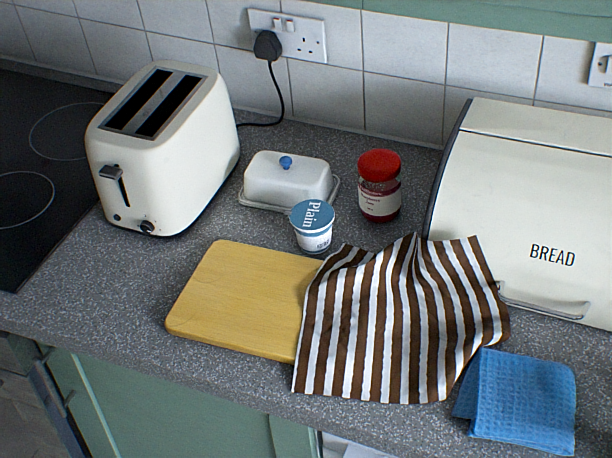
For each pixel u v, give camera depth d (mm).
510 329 1236
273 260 1366
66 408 1623
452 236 1263
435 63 1441
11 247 1449
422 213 1444
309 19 1472
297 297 1306
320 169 1458
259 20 1516
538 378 1168
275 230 1440
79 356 1440
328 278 1306
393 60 1471
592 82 1343
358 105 1571
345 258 1376
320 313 1278
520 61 1376
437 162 1535
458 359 1187
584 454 1109
